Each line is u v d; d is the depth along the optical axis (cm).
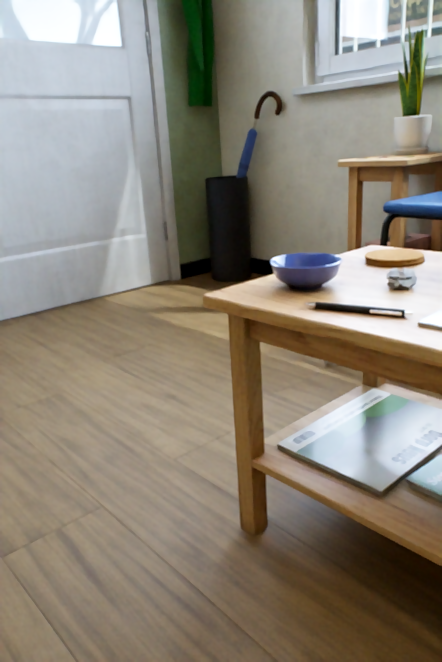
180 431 134.3
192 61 255.5
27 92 217.5
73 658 77.1
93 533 101.1
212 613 82.7
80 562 94.4
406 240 193.3
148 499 109.6
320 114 232.7
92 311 236.8
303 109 238.5
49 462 124.8
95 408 148.9
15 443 133.8
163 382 162.3
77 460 124.8
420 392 146.5
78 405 151.3
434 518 76.7
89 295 252.4
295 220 257.5
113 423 140.3
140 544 97.6
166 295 254.4
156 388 158.6
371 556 91.7
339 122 226.8
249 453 92.5
